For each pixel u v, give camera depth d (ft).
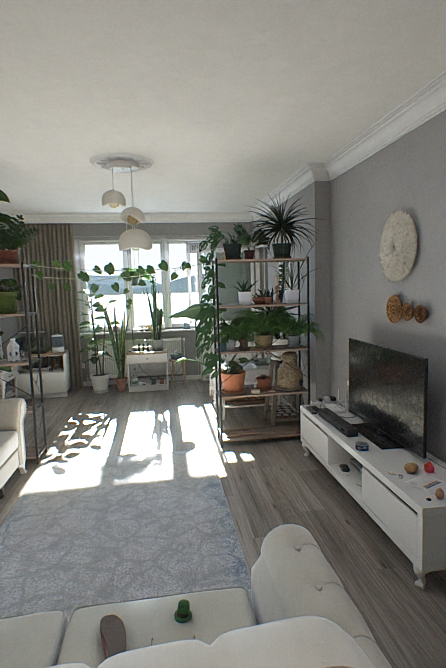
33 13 5.894
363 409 11.214
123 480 11.806
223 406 16.904
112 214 21.499
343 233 13.330
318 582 4.557
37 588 7.674
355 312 12.756
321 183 14.112
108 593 7.486
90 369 23.077
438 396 9.092
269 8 5.918
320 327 14.619
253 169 14.144
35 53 6.877
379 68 7.683
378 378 10.357
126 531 9.348
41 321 21.985
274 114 9.599
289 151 12.328
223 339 13.779
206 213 22.150
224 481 11.633
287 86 8.258
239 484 11.434
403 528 7.723
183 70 7.529
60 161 12.666
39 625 4.988
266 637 2.769
